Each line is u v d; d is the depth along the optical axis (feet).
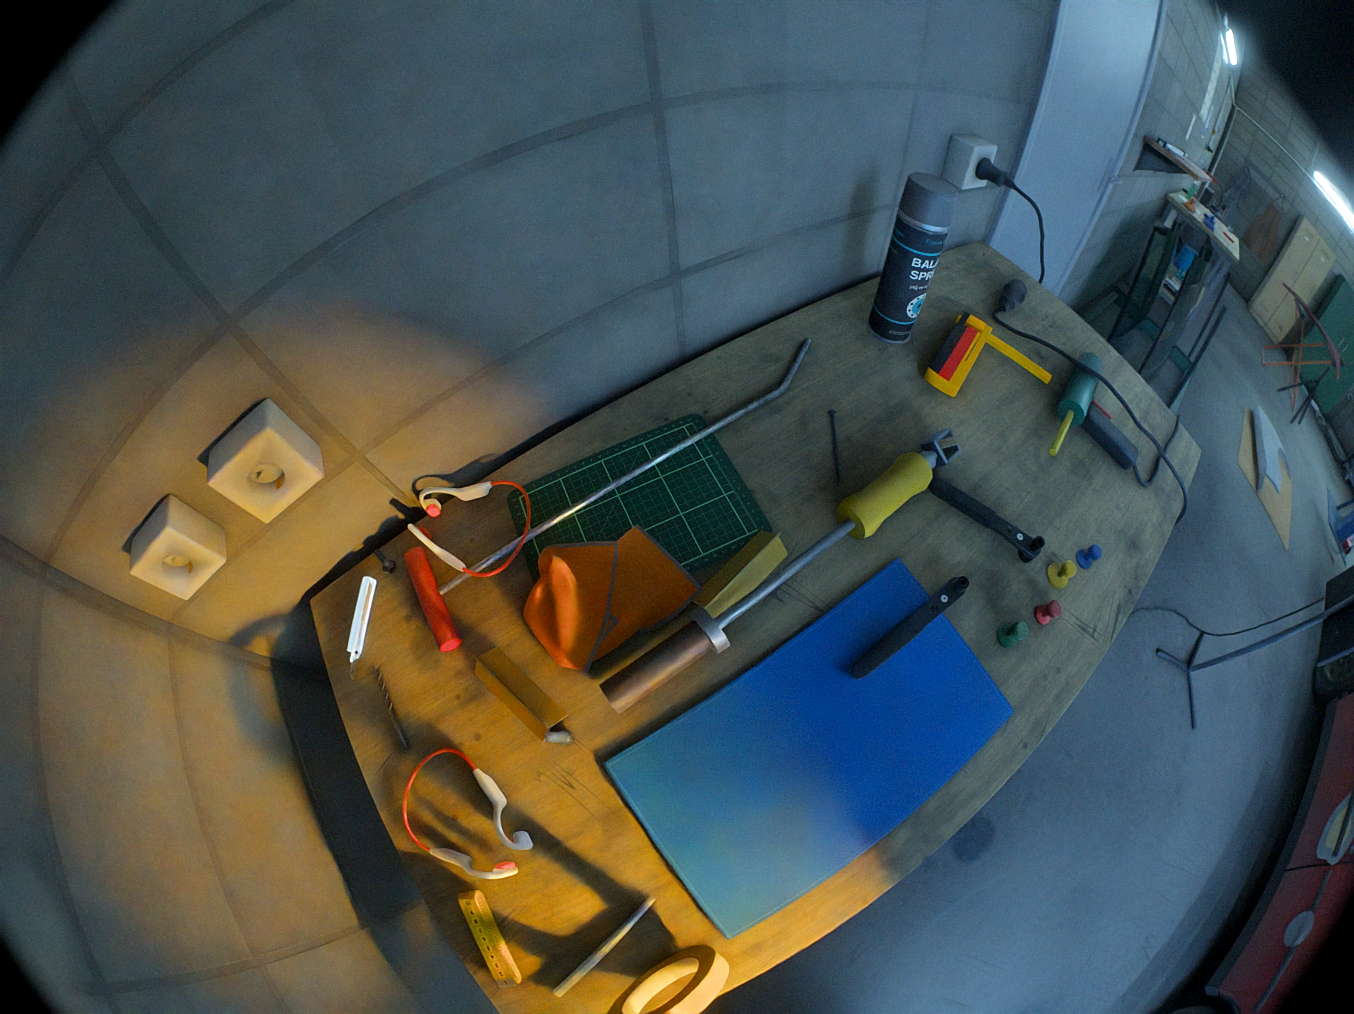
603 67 0.773
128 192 0.308
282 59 0.352
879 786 1.164
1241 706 2.812
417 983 1.192
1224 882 1.761
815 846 1.116
